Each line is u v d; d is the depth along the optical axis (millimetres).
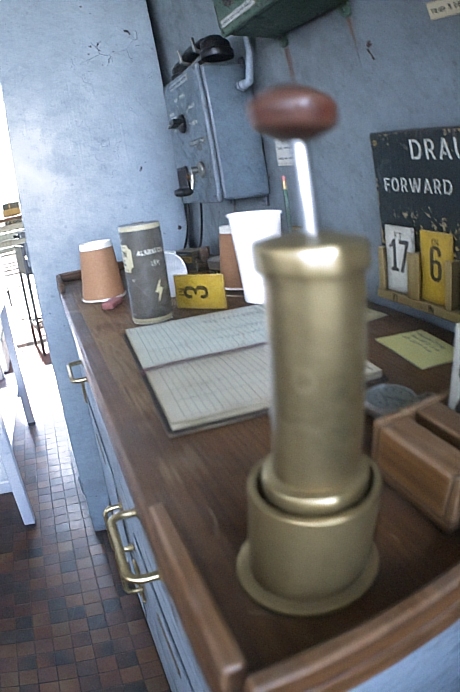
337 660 139
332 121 139
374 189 567
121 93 1202
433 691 247
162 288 688
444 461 213
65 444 2272
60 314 1360
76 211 1282
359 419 174
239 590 214
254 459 328
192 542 258
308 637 174
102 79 1177
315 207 160
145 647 1084
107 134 1233
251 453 336
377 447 271
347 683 150
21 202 1241
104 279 896
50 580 1390
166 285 695
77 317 818
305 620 184
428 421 257
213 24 847
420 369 404
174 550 222
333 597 188
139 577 412
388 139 483
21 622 1215
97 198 1284
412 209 485
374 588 189
